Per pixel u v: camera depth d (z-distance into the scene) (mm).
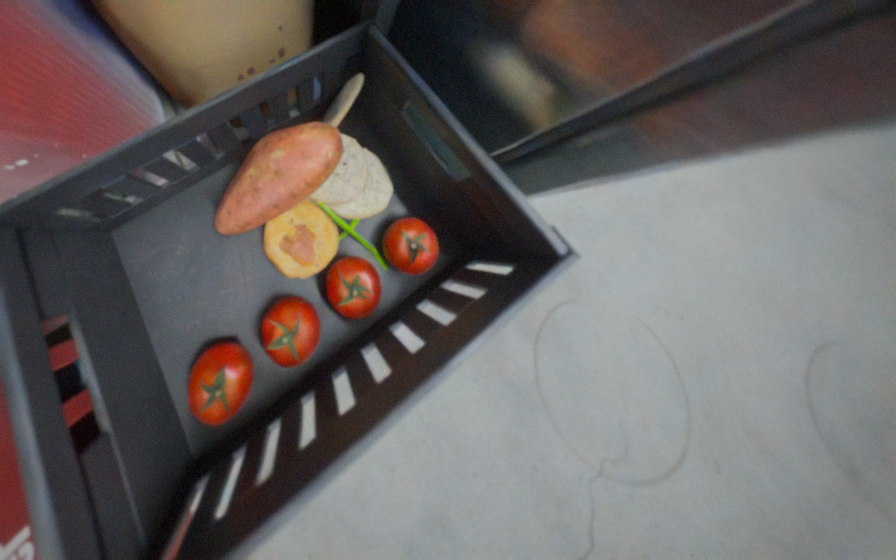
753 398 475
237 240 370
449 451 440
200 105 263
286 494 178
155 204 376
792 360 496
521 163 312
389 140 403
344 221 382
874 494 436
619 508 422
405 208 391
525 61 250
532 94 260
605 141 225
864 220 589
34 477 171
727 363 492
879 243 573
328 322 340
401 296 352
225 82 323
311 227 345
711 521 420
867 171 629
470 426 451
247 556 162
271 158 296
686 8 156
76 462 193
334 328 338
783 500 431
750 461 446
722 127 167
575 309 515
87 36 306
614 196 592
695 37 159
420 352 228
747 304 526
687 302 524
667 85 187
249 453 248
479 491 424
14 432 178
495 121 313
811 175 622
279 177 294
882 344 509
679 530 416
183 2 227
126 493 215
